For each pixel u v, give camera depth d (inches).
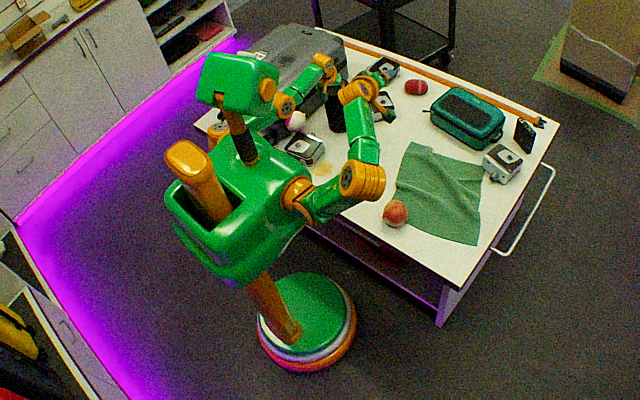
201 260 42.42
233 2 145.97
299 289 70.74
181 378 71.84
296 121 64.71
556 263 72.18
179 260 86.41
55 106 92.56
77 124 99.71
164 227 91.94
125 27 97.23
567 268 71.14
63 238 95.34
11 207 93.82
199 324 77.56
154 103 118.42
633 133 85.36
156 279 84.64
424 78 72.91
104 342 77.95
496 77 102.30
